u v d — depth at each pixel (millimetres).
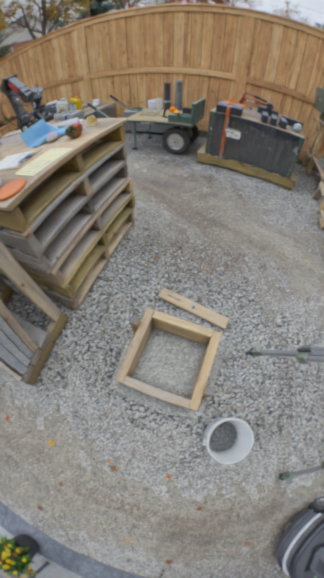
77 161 739
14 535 433
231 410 913
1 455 710
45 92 2344
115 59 1779
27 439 787
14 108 718
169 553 505
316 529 360
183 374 1001
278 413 888
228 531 569
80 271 1131
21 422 830
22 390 921
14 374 818
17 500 582
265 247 1424
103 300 1206
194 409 794
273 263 1354
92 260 1168
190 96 2128
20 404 880
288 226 1553
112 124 816
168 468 772
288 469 724
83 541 514
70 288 1009
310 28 653
